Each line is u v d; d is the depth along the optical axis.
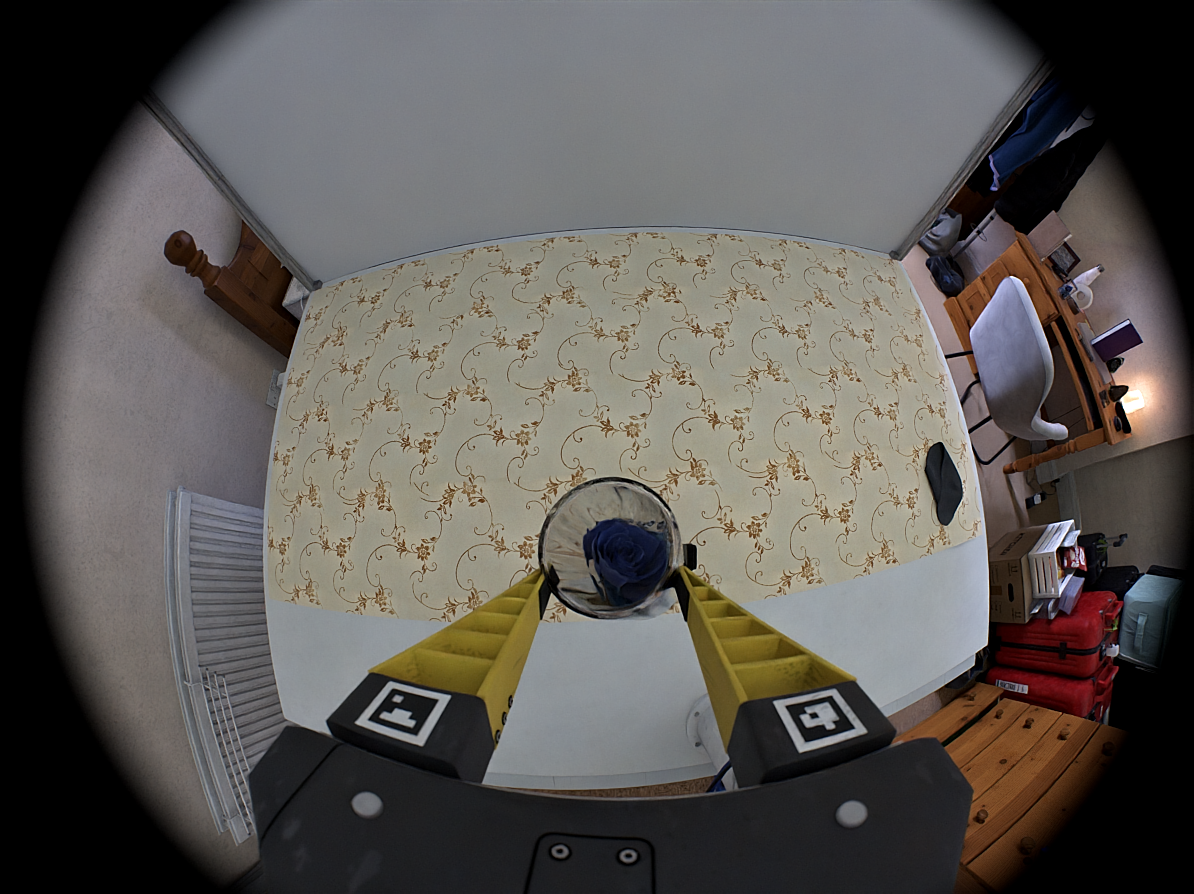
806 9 0.193
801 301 0.628
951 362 1.417
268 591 0.475
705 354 0.591
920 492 0.530
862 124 0.368
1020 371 0.686
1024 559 0.841
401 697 0.067
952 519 0.515
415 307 0.621
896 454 0.548
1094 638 0.417
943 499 0.514
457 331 0.604
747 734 0.064
